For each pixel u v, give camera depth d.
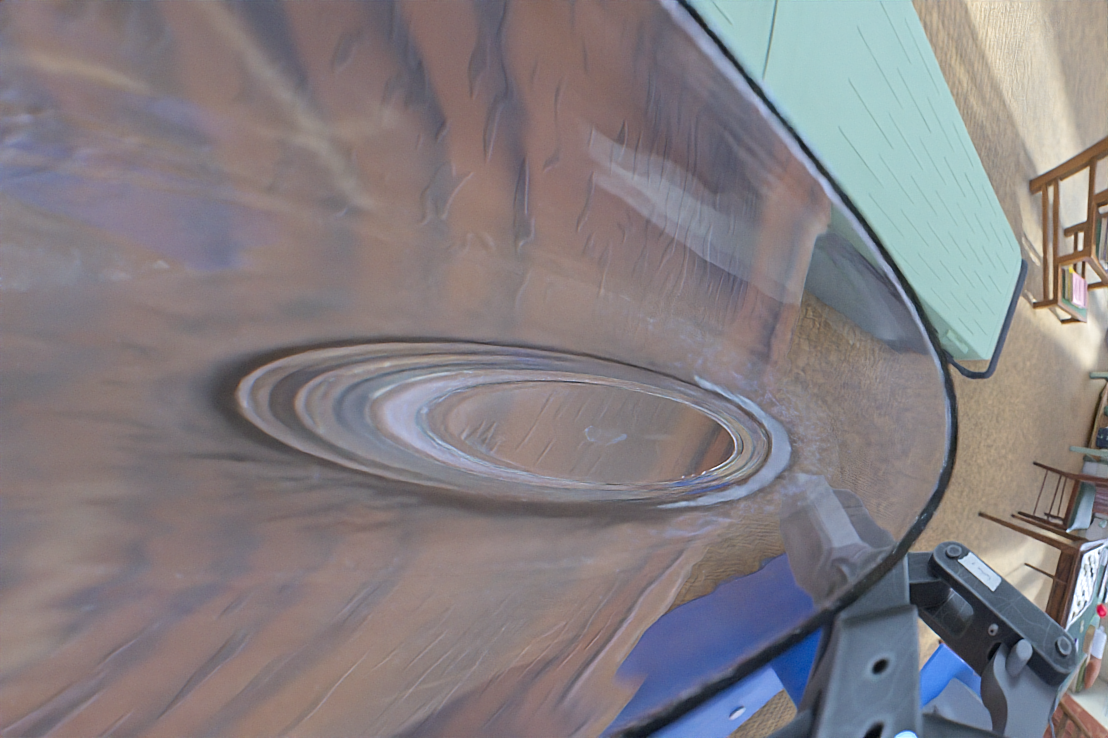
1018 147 1.229
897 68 0.466
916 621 0.054
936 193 0.522
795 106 0.384
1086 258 1.275
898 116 0.468
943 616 0.081
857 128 0.429
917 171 0.494
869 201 0.442
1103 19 1.618
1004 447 1.507
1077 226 1.559
